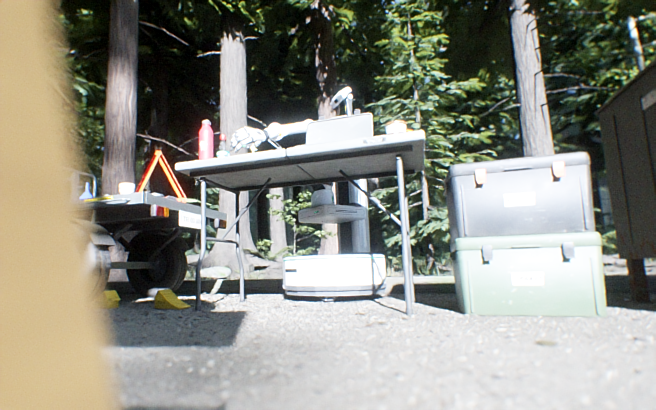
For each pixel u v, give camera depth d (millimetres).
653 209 1563
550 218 1452
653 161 1548
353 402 576
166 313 1815
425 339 1043
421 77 5101
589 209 1416
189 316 1694
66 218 126
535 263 1445
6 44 104
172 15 7606
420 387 629
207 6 7360
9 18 106
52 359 117
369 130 2165
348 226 2523
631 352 839
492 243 1498
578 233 1411
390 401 576
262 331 1243
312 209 2366
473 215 1538
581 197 1426
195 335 1199
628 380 638
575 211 1428
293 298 2531
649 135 1561
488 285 1492
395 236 4492
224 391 643
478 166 1547
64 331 122
